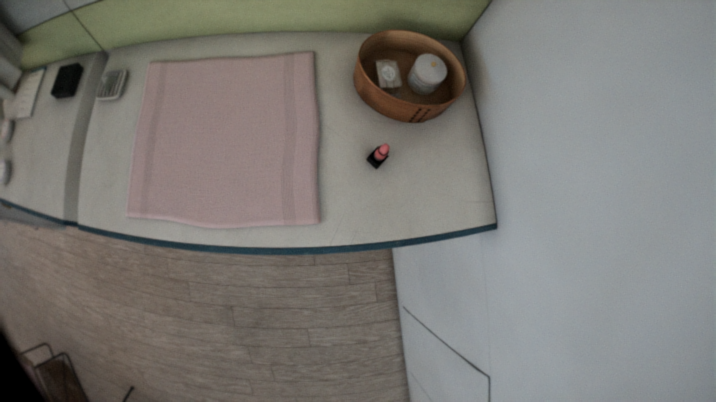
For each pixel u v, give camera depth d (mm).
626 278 190
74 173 273
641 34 186
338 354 934
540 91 354
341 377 886
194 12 366
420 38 477
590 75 264
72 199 255
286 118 419
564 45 301
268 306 945
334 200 399
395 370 955
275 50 460
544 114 348
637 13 186
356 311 1039
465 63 564
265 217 358
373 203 413
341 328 991
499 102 454
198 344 754
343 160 425
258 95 420
